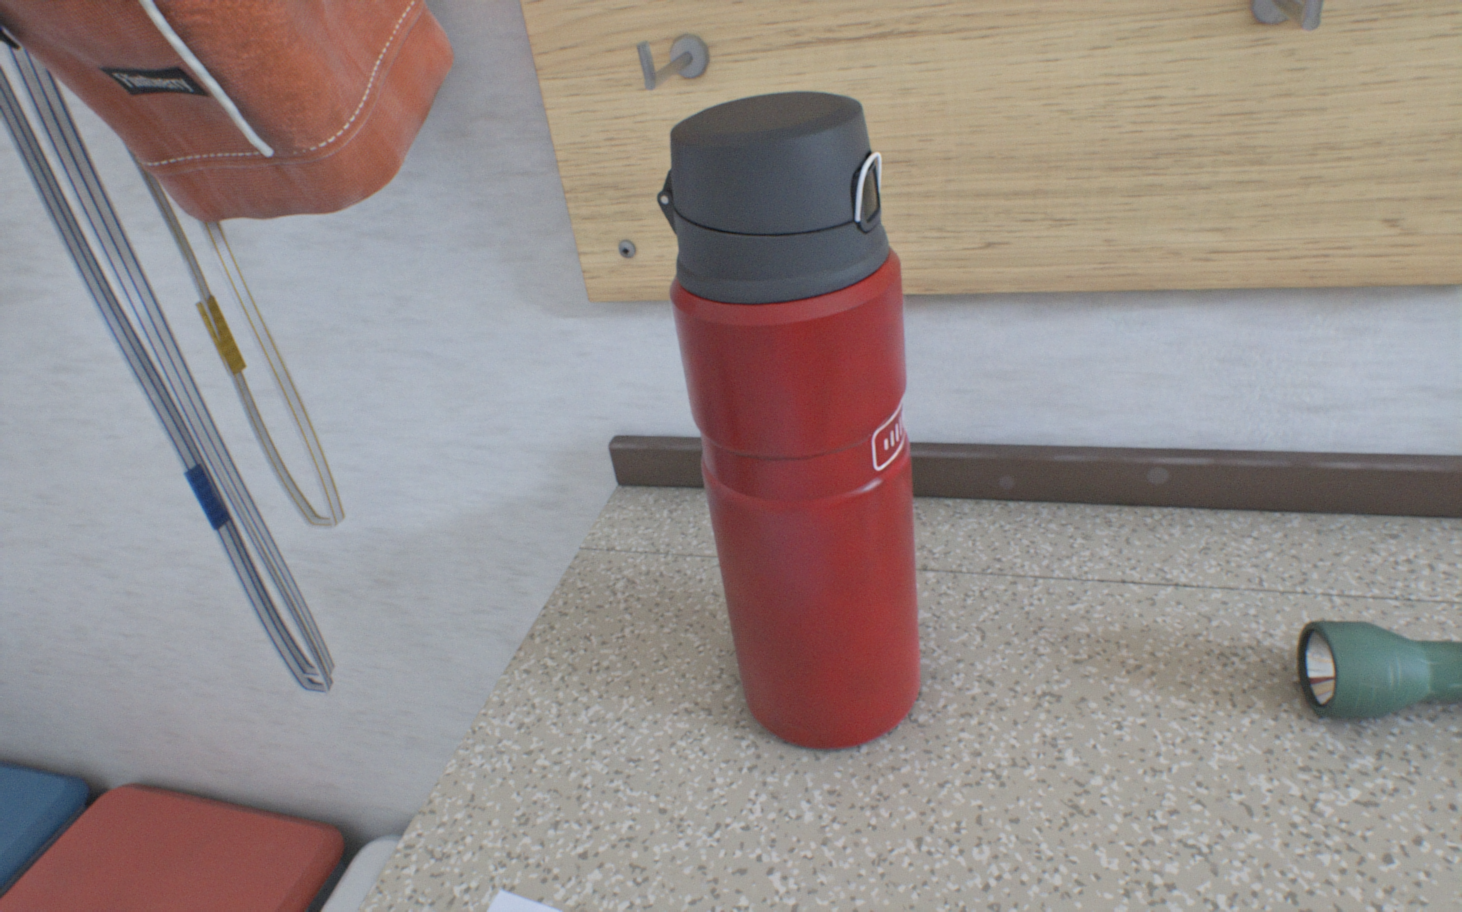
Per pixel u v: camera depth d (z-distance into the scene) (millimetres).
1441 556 430
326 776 895
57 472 753
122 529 771
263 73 354
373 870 843
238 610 787
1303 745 358
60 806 968
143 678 890
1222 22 367
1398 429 449
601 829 371
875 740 389
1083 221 421
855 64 412
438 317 567
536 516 634
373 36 408
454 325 567
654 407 559
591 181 475
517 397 583
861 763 380
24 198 605
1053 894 323
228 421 666
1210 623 416
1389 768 344
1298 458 458
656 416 563
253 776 935
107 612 845
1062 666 408
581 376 562
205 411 562
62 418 715
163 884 861
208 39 340
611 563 515
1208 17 367
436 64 440
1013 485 504
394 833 918
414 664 760
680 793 380
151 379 553
